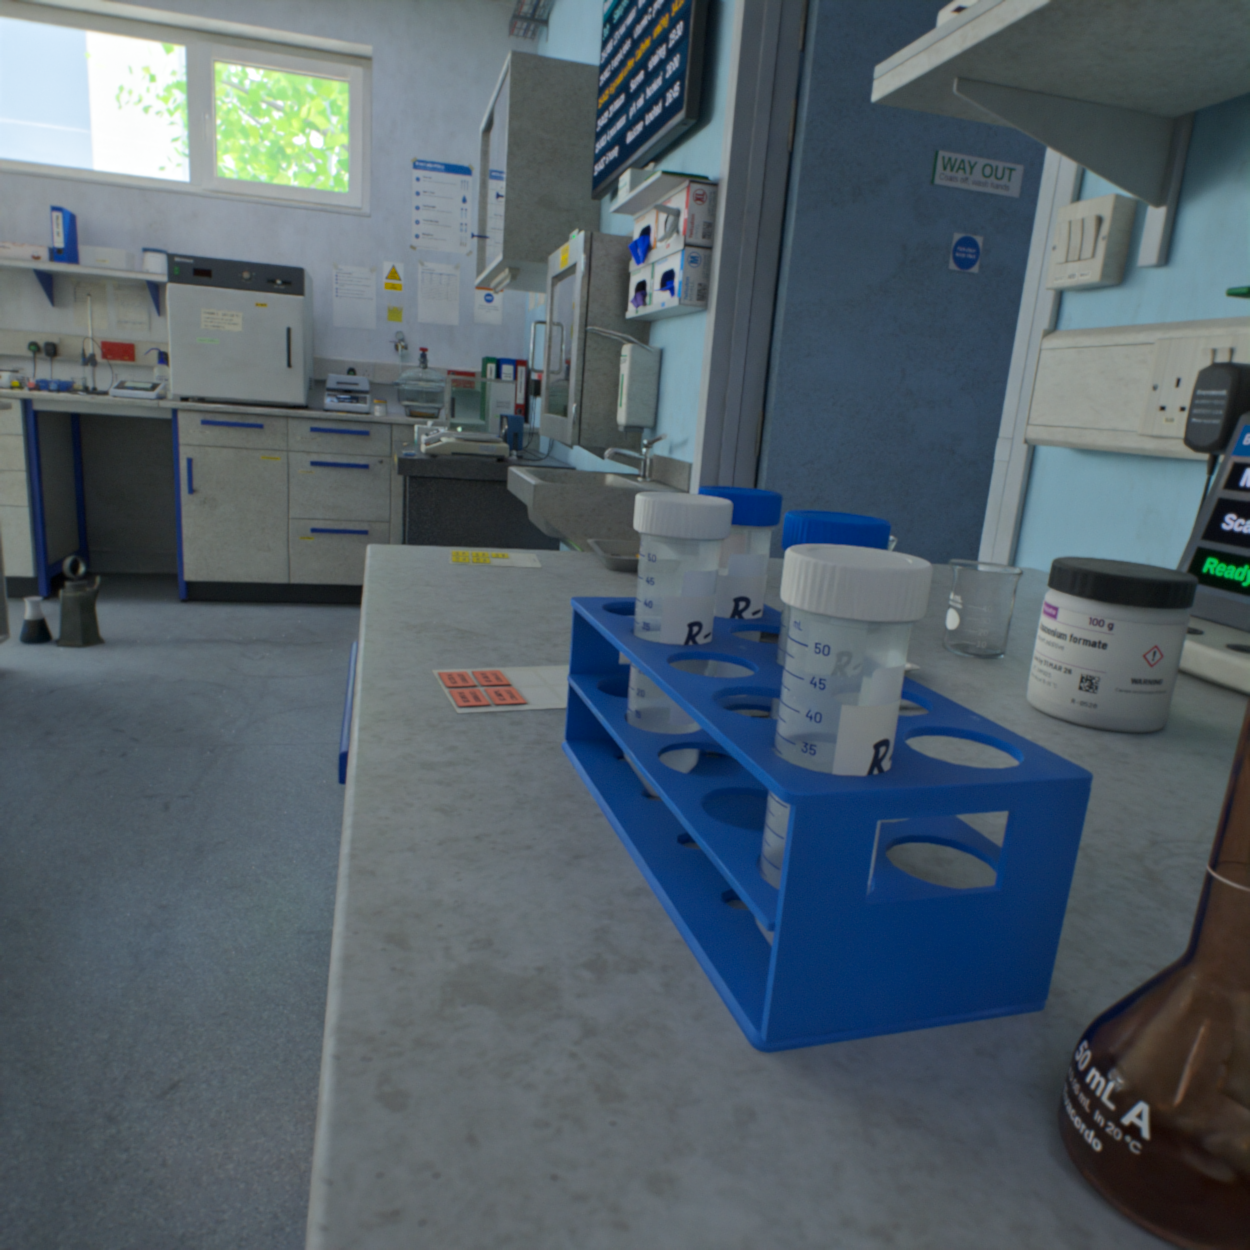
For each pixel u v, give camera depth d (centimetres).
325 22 443.9
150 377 462.9
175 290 398.9
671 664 33.8
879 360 219.9
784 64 202.2
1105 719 49.6
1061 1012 25.2
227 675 332.0
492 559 86.2
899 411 224.7
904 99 89.5
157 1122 133.7
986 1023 24.5
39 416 411.3
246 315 408.0
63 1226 116.6
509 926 27.3
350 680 69.2
